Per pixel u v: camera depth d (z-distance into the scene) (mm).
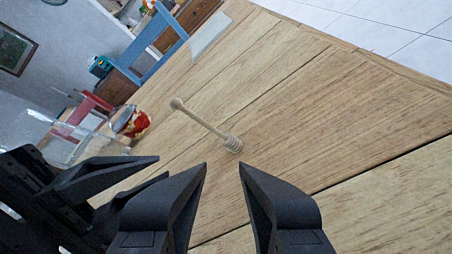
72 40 1710
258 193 87
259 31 343
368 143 134
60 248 410
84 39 1726
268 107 220
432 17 859
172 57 703
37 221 141
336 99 169
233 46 384
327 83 184
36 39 1643
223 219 179
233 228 168
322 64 202
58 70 1873
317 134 163
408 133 122
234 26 444
